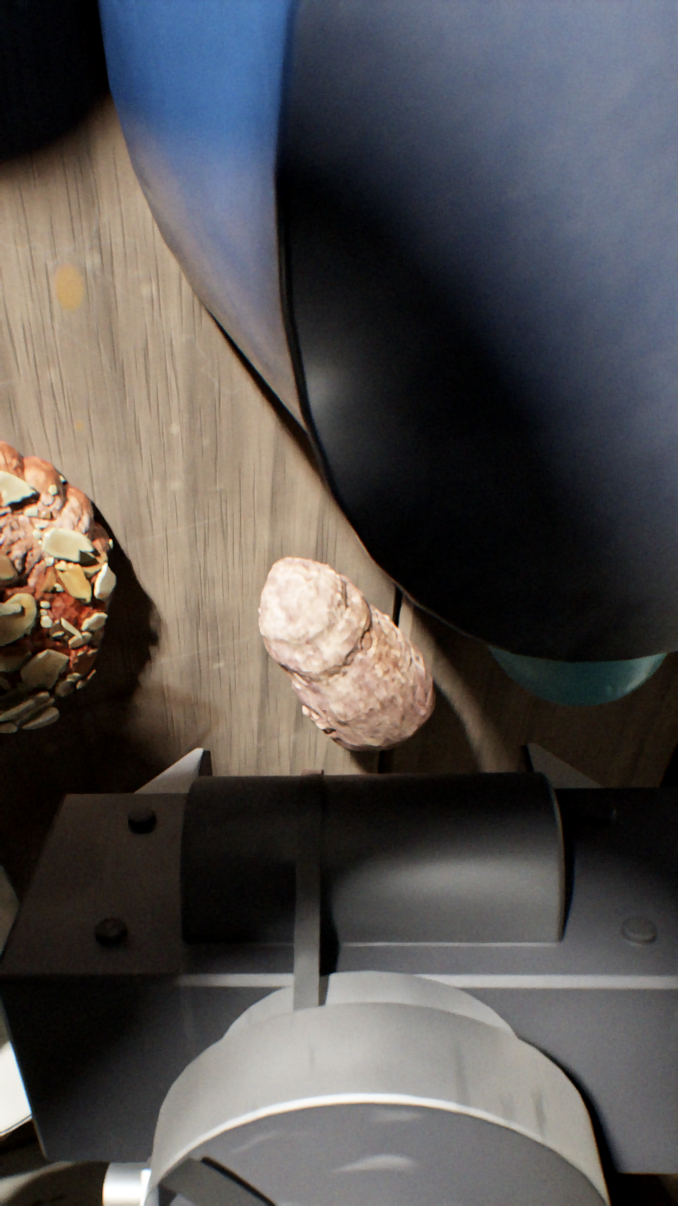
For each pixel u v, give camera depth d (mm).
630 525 191
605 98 133
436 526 183
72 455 278
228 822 192
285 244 142
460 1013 176
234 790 198
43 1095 207
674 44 129
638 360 162
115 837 221
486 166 137
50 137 224
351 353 155
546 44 128
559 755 460
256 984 185
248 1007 188
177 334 265
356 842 188
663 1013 182
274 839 190
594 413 168
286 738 389
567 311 153
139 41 188
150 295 255
